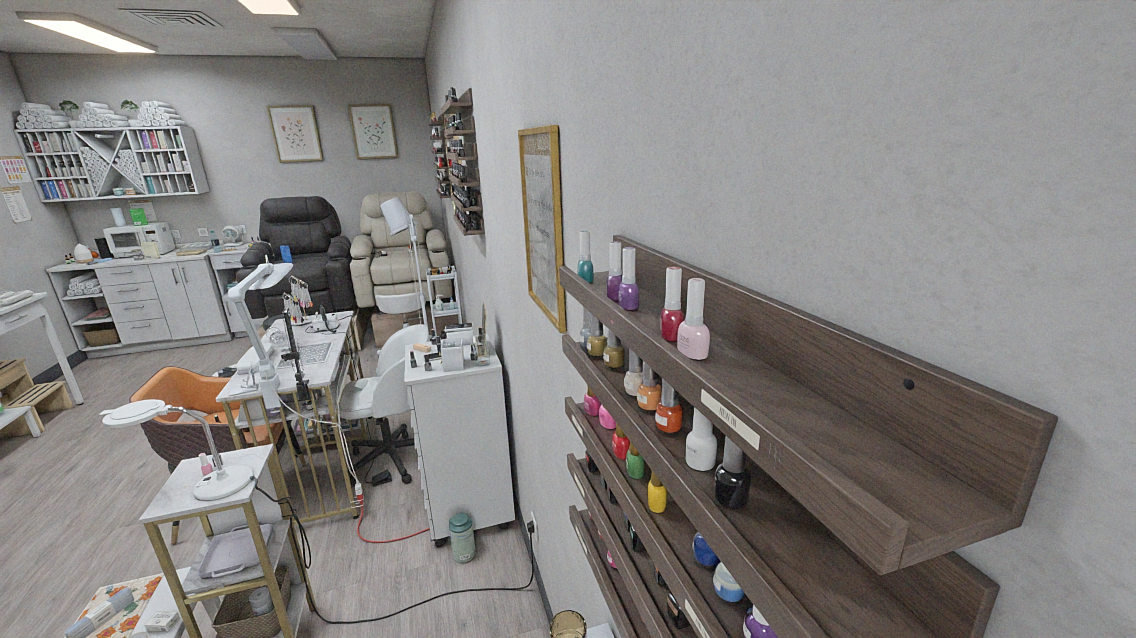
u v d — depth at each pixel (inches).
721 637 16.48
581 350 28.45
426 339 107.87
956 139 10.88
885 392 12.92
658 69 22.90
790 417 14.03
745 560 14.06
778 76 15.73
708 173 20.14
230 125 193.45
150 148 178.80
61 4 118.10
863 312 13.81
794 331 15.88
